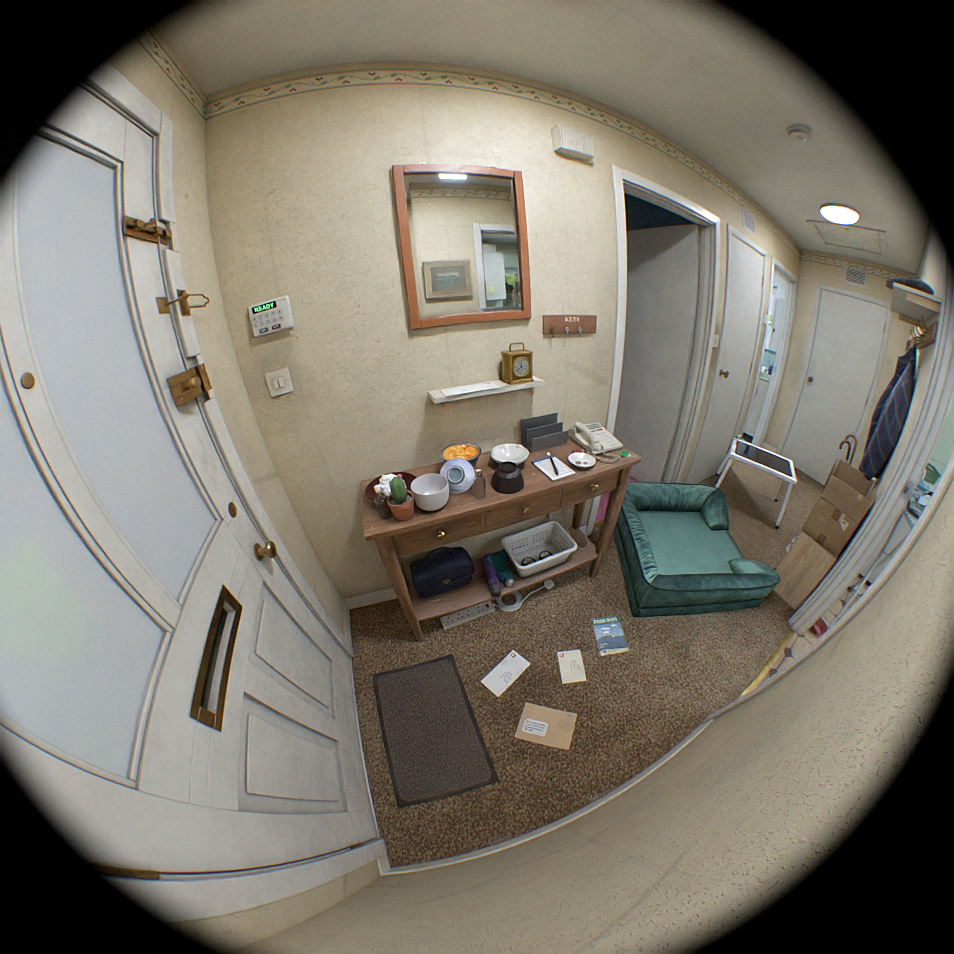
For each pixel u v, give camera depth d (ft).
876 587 0.653
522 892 0.583
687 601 3.622
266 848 0.629
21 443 0.363
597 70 1.215
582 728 2.802
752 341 4.942
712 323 4.184
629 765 2.193
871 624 0.521
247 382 2.728
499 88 1.661
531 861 0.999
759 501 5.725
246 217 1.873
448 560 4.108
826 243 2.617
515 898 0.535
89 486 0.730
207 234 1.744
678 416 5.655
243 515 2.296
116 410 0.976
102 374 0.852
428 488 3.266
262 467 2.926
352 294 2.666
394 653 4.122
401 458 3.786
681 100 1.228
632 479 7.465
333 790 1.711
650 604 3.857
